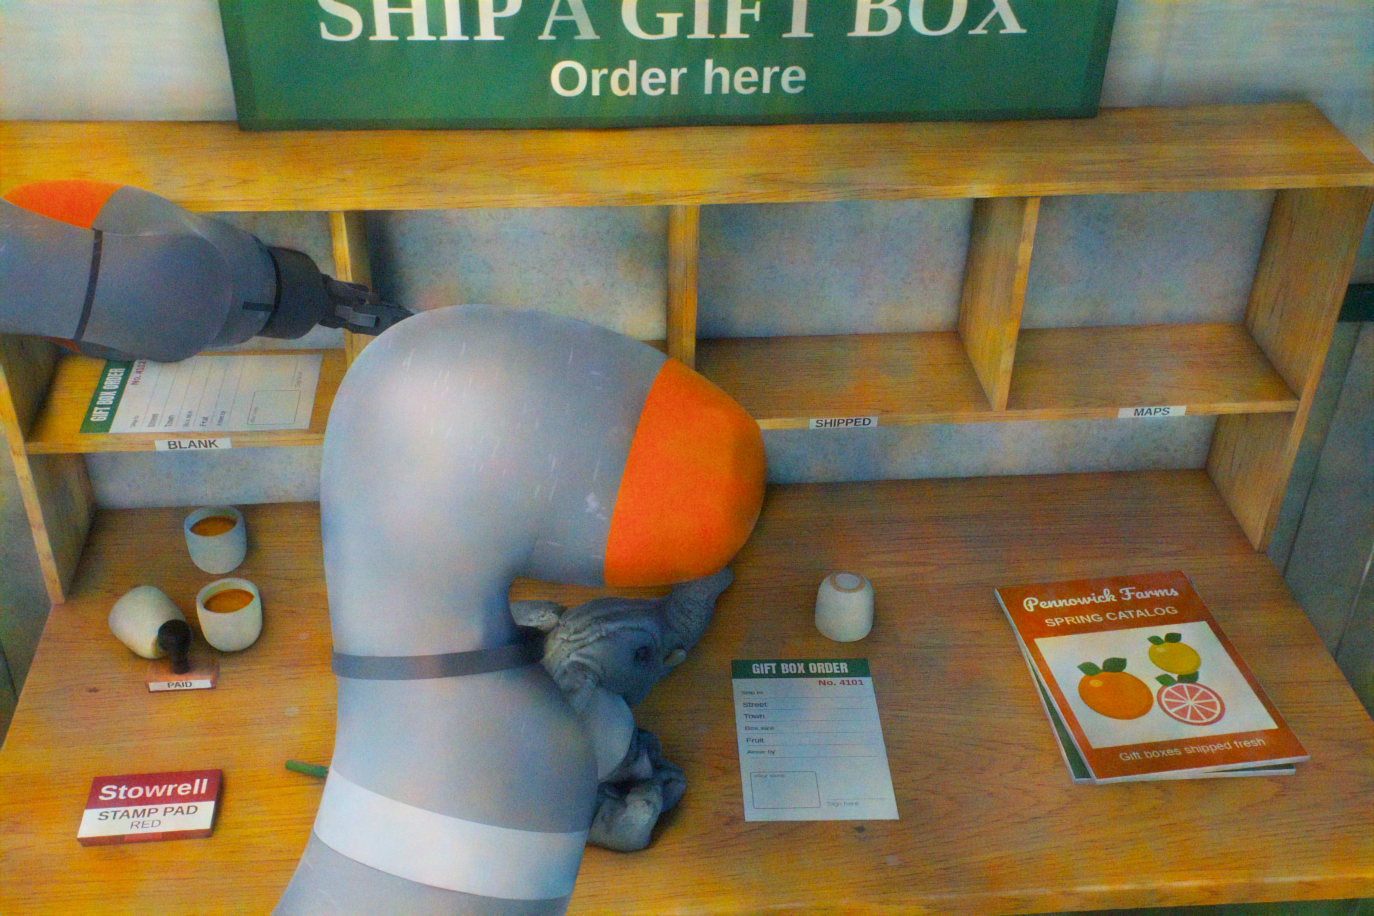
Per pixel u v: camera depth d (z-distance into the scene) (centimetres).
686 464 80.6
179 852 144.7
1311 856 148.2
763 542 182.5
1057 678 163.8
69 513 173.6
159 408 164.6
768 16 156.4
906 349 178.3
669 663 140.7
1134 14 163.6
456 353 79.5
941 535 184.5
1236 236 178.5
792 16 156.7
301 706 159.6
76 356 172.2
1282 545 204.8
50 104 157.9
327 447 81.5
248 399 166.4
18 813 148.0
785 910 141.8
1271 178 156.4
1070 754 156.4
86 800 149.4
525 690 81.1
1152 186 155.5
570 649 137.7
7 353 155.8
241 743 155.5
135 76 157.0
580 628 138.6
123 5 153.1
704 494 81.2
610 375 80.4
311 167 152.3
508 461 78.6
